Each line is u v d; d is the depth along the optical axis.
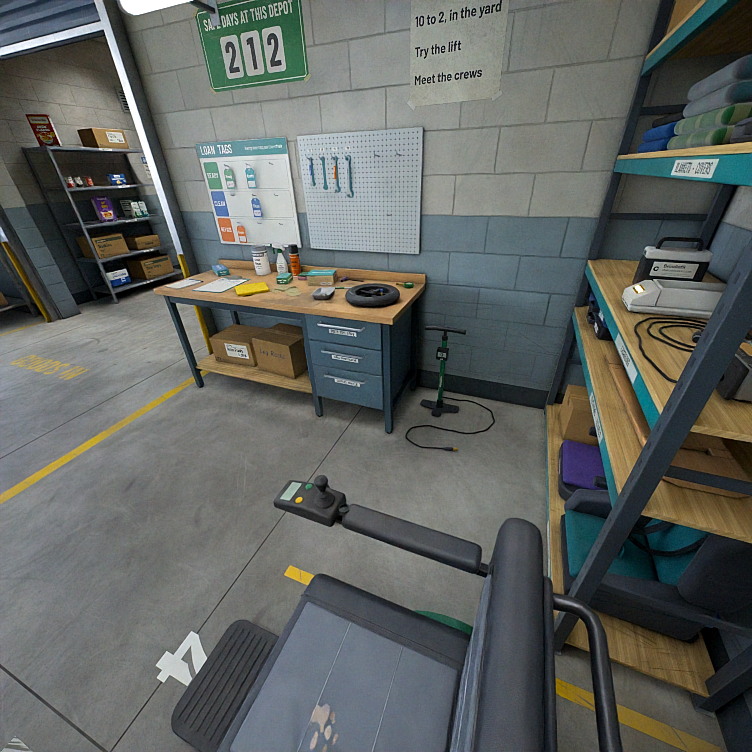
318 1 1.683
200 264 2.834
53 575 1.444
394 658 0.748
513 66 1.539
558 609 0.491
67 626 1.278
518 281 1.981
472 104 1.660
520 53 1.510
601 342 1.492
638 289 1.129
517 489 1.759
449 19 1.540
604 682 0.403
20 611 1.327
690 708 1.040
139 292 4.939
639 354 0.878
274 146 2.105
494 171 1.761
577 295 1.843
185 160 2.401
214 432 2.214
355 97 1.827
